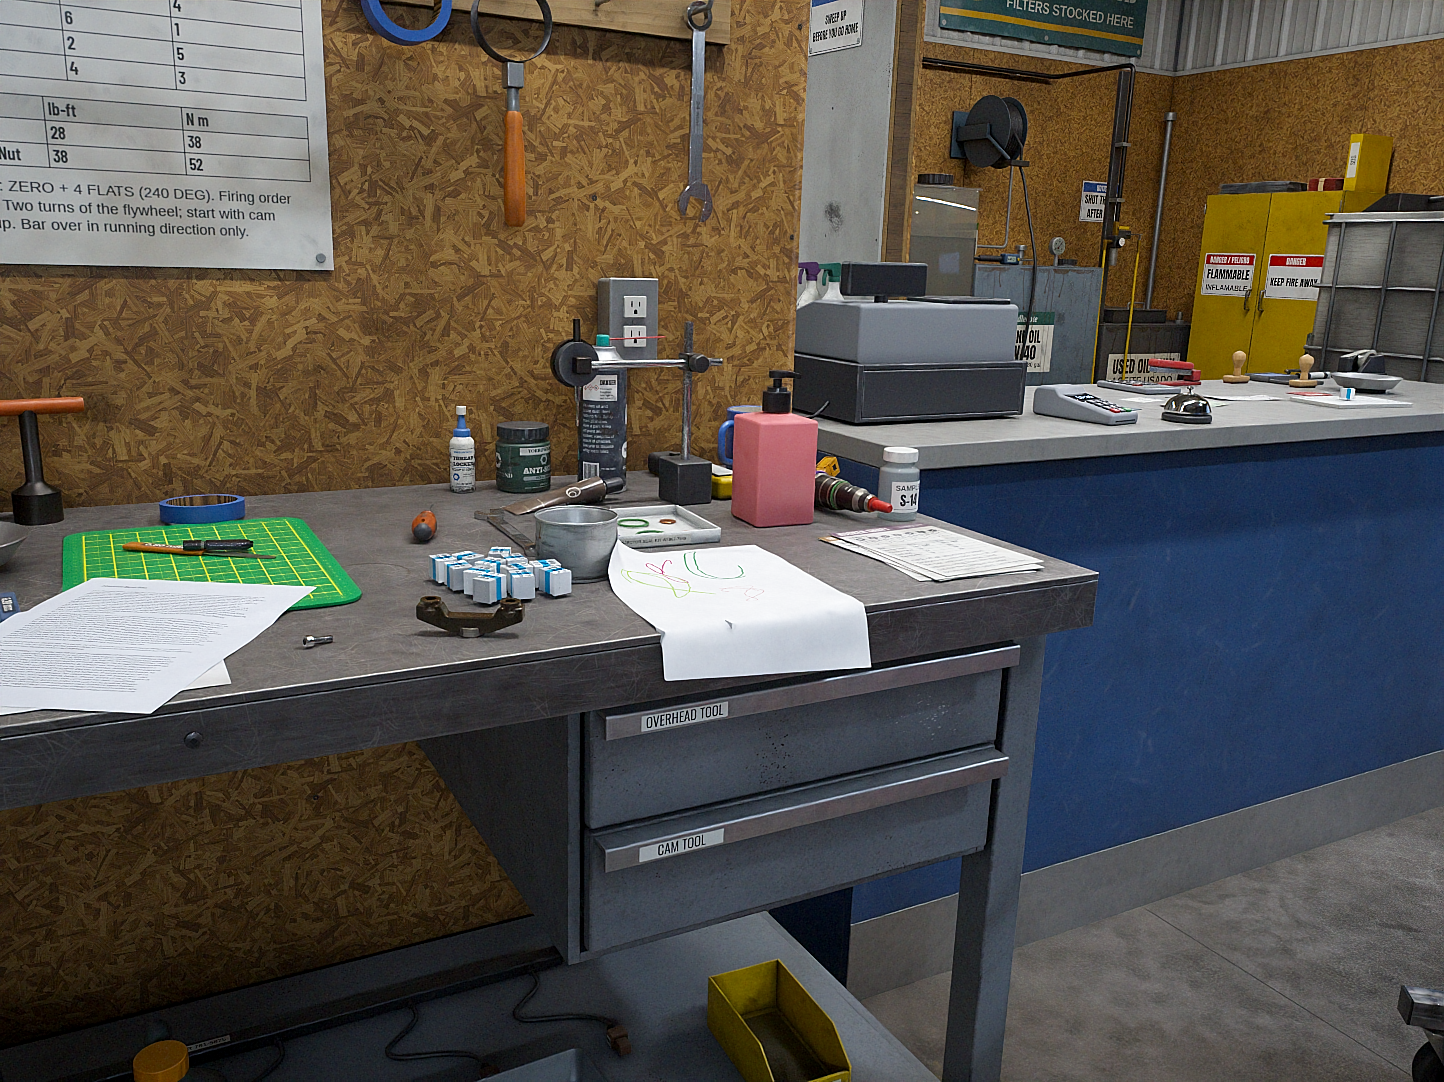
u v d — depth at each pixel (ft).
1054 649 6.504
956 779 3.921
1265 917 7.331
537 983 5.239
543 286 5.194
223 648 2.980
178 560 3.747
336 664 2.907
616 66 5.124
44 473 4.426
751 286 5.695
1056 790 6.785
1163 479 6.613
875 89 11.461
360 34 4.602
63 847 4.766
